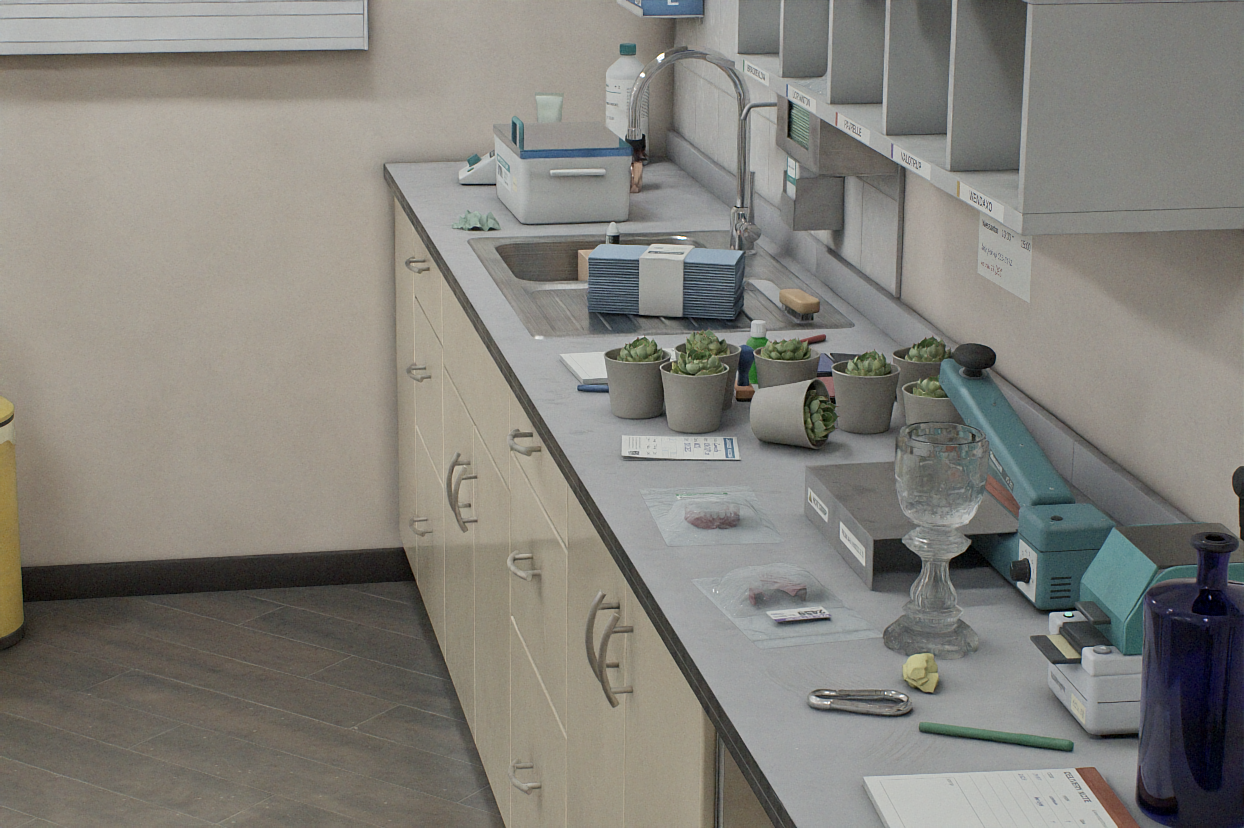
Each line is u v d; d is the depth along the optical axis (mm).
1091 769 2340
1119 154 2604
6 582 5182
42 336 5352
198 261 5374
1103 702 2413
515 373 3725
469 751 4719
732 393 3545
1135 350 3057
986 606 2786
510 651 4022
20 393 5374
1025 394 3434
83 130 5262
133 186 5309
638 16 5417
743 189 4487
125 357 5396
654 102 5470
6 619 5197
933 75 3052
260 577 5557
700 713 2686
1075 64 2571
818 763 2372
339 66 5326
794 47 3511
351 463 5545
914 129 3065
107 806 4475
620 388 3483
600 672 3032
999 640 2685
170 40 5191
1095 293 3174
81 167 5280
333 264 5428
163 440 5456
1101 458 3134
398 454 5530
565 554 3473
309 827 4398
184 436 5462
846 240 4217
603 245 4163
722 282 4059
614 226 4225
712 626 2718
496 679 4183
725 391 3528
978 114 2820
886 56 3042
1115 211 2619
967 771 2357
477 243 4588
